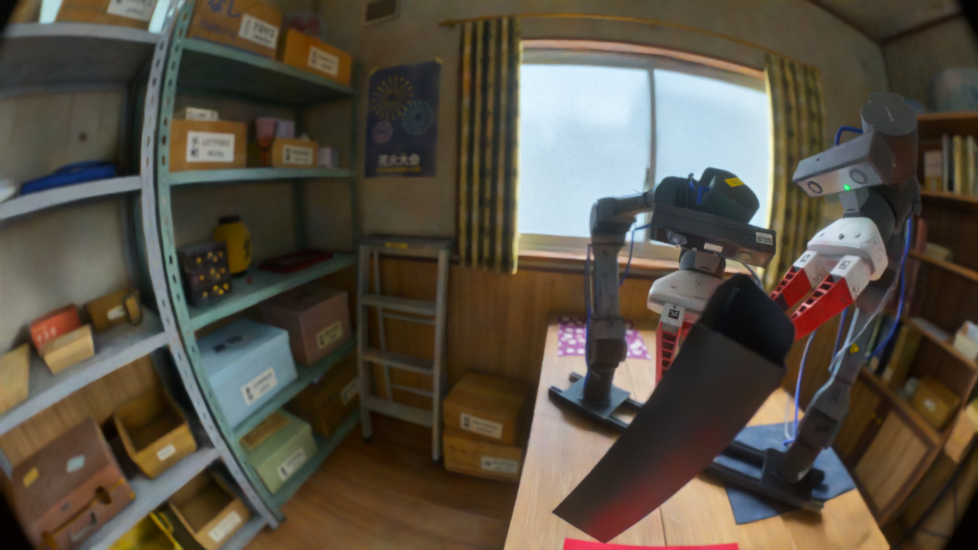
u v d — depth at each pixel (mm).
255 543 597
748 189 242
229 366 697
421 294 1349
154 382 611
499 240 1117
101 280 433
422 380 1468
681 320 237
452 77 1099
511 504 1006
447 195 1219
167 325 481
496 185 1146
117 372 459
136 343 387
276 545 629
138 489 284
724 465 382
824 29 552
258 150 869
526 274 1215
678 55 882
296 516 792
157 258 455
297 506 841
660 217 253
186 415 638
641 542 298
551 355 889
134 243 565
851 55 521
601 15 854
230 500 671
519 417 1104
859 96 576
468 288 1288
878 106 79
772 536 210
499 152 1046
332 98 1203
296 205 1367
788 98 719
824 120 663
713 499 336
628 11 865
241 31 567
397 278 1361
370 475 1100
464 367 1387
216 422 603
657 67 967
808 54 646
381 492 1018
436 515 938
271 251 1247
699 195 256
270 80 848
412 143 1201
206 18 427
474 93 1086
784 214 861
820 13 526
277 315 1084
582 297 1181
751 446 403
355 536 780
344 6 1110
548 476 460
